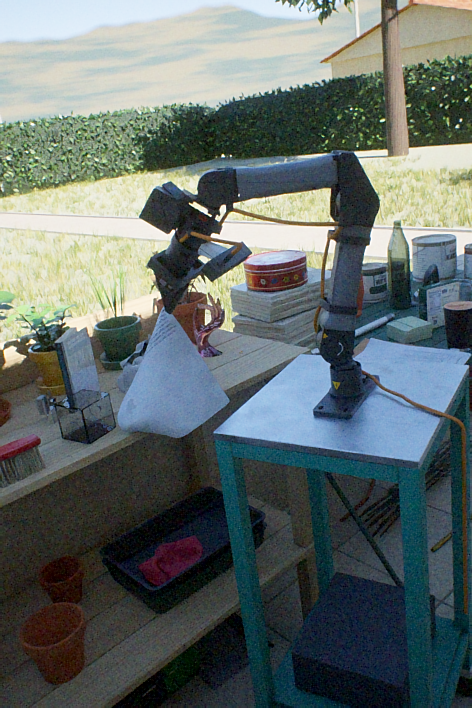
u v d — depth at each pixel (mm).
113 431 1325
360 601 1531
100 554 1863
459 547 1478
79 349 1450
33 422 1426
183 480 2103
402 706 1316
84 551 1891
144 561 1750
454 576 1512
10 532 1722
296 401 1288
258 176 1104
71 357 1420
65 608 1501
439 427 1138
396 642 1404
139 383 1281
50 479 1195
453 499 1441
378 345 1917
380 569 2101
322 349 1214
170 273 1167
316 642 1432
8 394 1601
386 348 1896
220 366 1603
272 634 1899
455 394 1243
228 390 1462
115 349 1651
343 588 1578
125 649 1511
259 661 1379
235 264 1146
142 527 1812
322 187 1118
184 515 1905
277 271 1886
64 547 1842
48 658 1394
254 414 1257
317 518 1645
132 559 1765
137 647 1512
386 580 2050
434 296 2003
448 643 1513
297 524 1757
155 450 2004
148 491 2013
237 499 1241
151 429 1285
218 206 1173
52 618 1502
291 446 1134
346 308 1185
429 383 1289
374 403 1236
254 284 1930
